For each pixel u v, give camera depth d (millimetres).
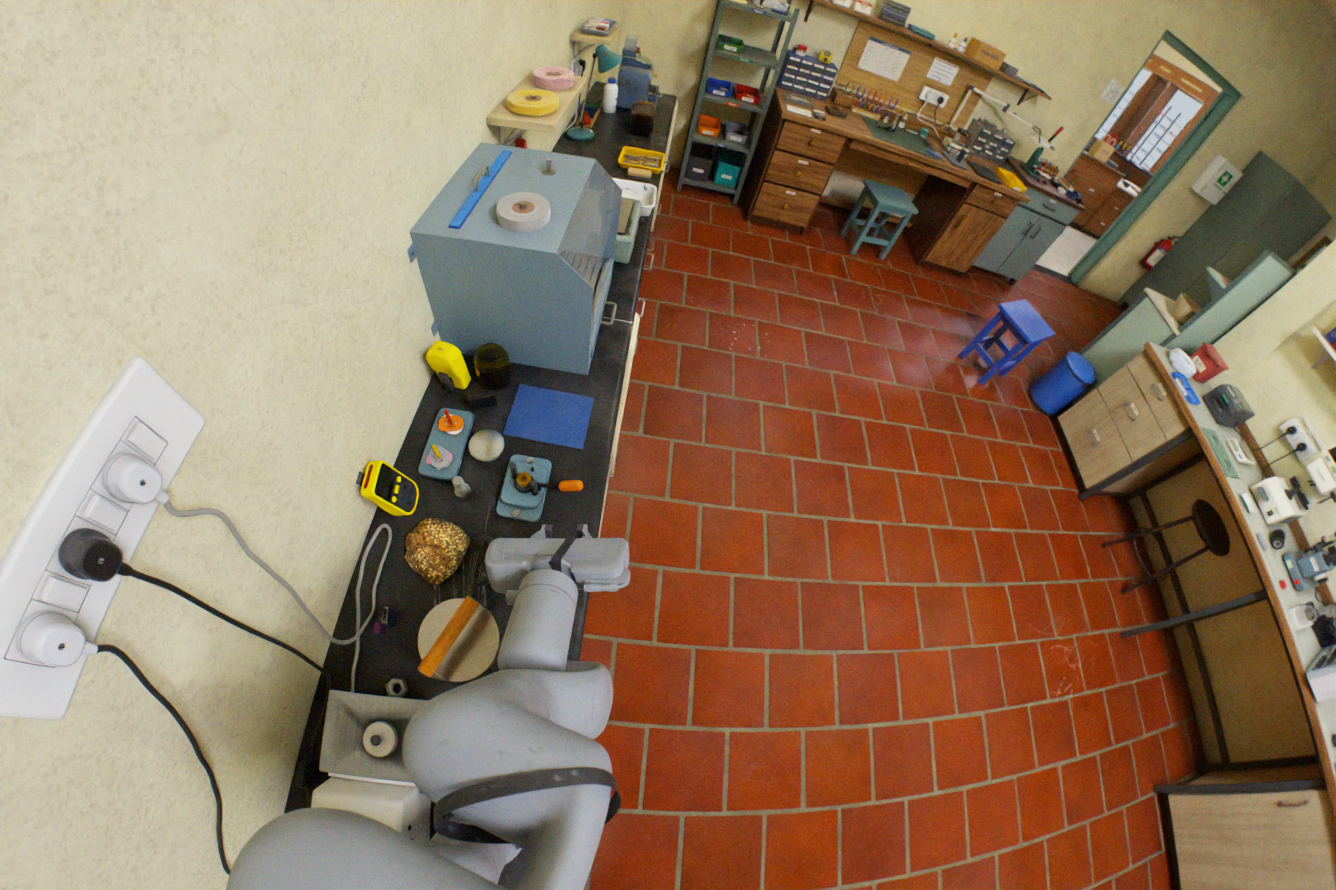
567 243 1179
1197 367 1705
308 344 521
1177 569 1763
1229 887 702
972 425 2285
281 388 478
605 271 1176
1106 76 2233
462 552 742
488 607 714
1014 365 2478
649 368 2105
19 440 173
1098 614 1704
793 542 1724
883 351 2488
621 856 1005
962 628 1598
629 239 1219
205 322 346
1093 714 1404
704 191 3133
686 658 1405
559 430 942
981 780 1234
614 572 571
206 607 335
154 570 295
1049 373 2404
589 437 950
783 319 2477
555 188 886
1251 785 831
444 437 866
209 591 365
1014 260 3098
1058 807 1166
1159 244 3103
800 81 2623
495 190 851
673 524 1687
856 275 2880
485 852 347
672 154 3190
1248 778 935
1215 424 1535
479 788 209
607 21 1525
